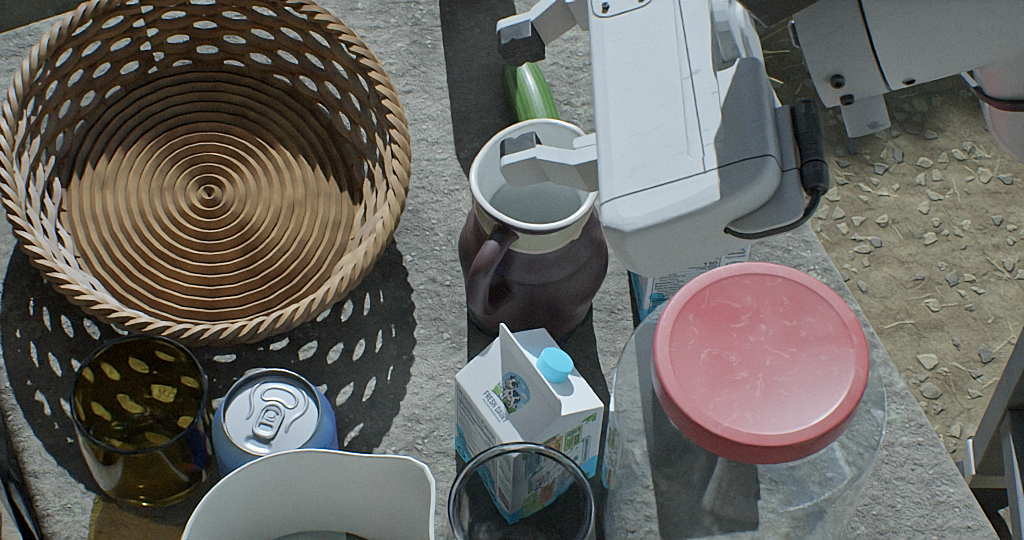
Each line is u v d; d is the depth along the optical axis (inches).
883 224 76.59
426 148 50.54
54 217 48.16
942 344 73.62
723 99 31.51
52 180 49.08
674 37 32.63
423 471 37.12
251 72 51.52
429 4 53.21
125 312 44.80
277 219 49.05
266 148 50.12
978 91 33.10
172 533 44.41
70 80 51.51
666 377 37.33
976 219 76.84
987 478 66.74
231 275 47.96
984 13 30.57
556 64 52.17
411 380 46.78
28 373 46.60
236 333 44.62
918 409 46.75
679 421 37.25
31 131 48.85
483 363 42.88
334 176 49.71
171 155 50.00
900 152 78.55
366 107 49.44
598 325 47.74
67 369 46.69
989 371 73.02
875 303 74.56
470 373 42.95
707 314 38.16
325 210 49.14
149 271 47.99
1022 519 60.63
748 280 38.61
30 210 47.16
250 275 48.10
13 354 46.88
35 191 47.85
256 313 47.69
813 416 36.97
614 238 31.07
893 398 46.81
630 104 32.18
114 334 47.26
